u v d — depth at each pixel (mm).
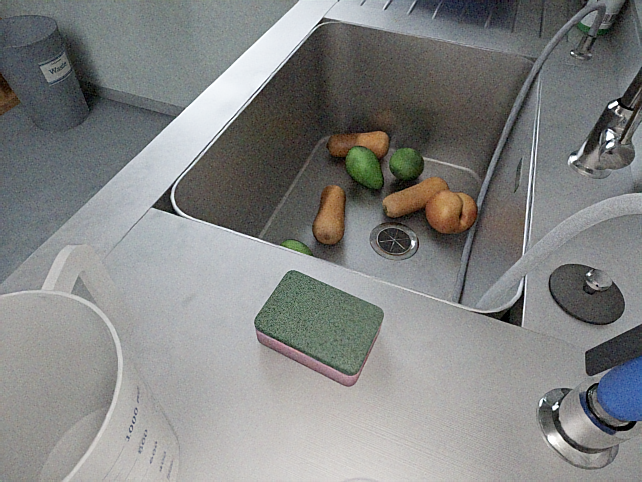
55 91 1859
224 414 326
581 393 293
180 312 382
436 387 344
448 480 301
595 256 437
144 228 446
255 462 305
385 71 819
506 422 328
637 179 502
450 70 773
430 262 739
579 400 290
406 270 726
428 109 841
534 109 621
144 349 359
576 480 303
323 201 768
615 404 264
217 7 1588
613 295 398
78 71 2120
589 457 306
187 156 523
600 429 278
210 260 421
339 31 795
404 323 381
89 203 467
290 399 335
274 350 359
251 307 388
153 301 389
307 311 350
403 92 835
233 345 363
